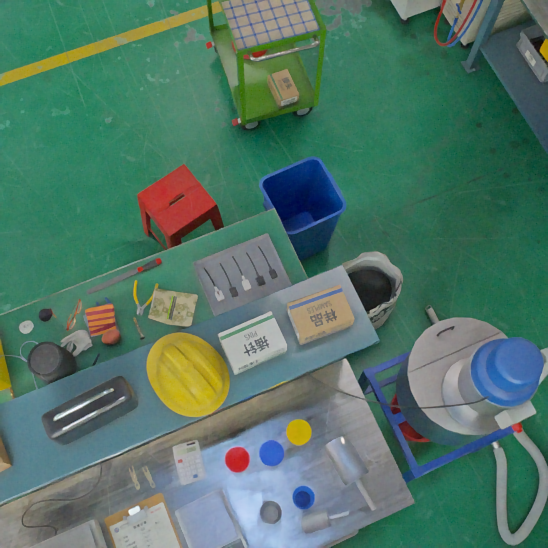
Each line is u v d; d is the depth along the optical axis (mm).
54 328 2925
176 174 3560
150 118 4202
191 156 4113
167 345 2180
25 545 2627
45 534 2642
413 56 4381
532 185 4070
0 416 2194
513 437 3561
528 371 2126
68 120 4190
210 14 4118
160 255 3046
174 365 2122
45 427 2035
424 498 3452
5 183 4038
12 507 2674
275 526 2661
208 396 2124
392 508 2688
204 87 4283
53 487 2702
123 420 2194
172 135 4162
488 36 4087
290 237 3470
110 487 2704
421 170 4097
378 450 2764
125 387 2078
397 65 4356
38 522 2656
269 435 2780
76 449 2161
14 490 2117
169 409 2208
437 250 3919
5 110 4210
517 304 3812
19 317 2940
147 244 3913
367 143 4157
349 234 3948
